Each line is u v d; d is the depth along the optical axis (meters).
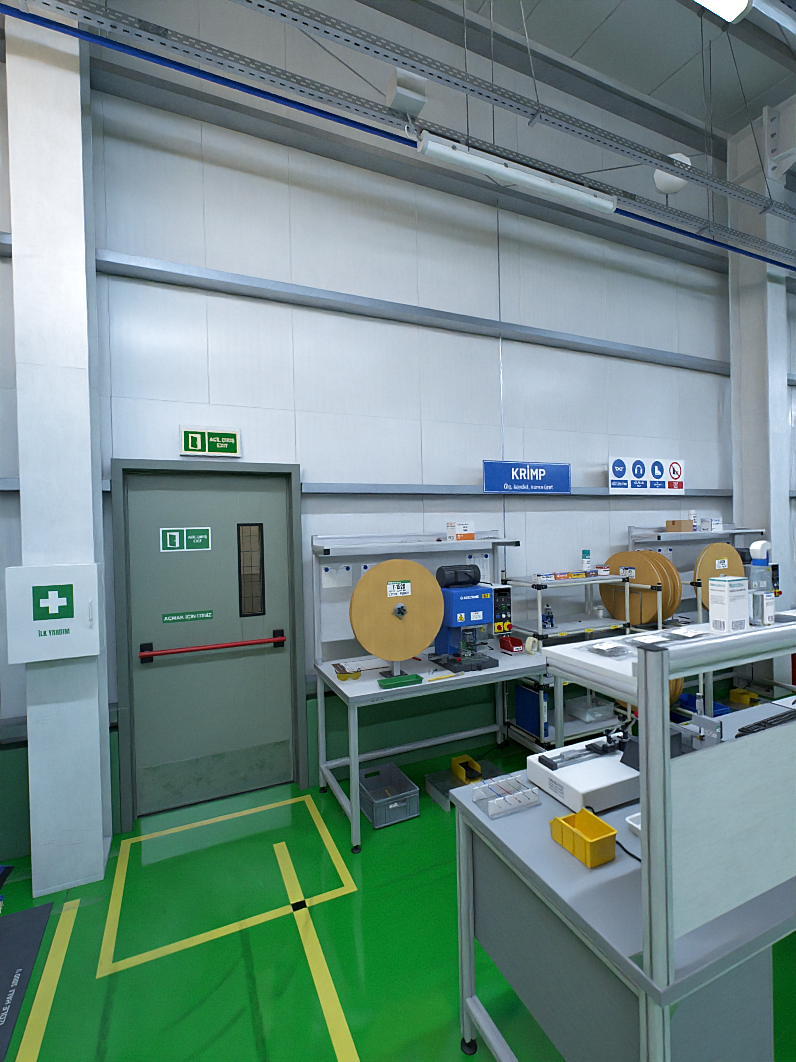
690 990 0.964
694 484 5.096
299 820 2.958
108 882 2.469
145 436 3.033
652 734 0.938
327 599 3.309
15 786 2.669
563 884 1.217
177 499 3.125
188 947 2.070
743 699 4.391
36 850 2.377
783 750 1.126
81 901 2.345
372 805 2.883
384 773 3.287
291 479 3.287
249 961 1.996
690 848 0.997
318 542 3.258
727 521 5.313
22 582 2.241
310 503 3.453
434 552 3.641
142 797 3.042
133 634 3.024
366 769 3.230
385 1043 1.666
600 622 3.831
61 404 2.420
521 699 3.748
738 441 5.111
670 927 0.947
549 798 1.600
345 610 3.360
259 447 3.312
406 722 3.622
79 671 2.449
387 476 3.692
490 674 2.975
